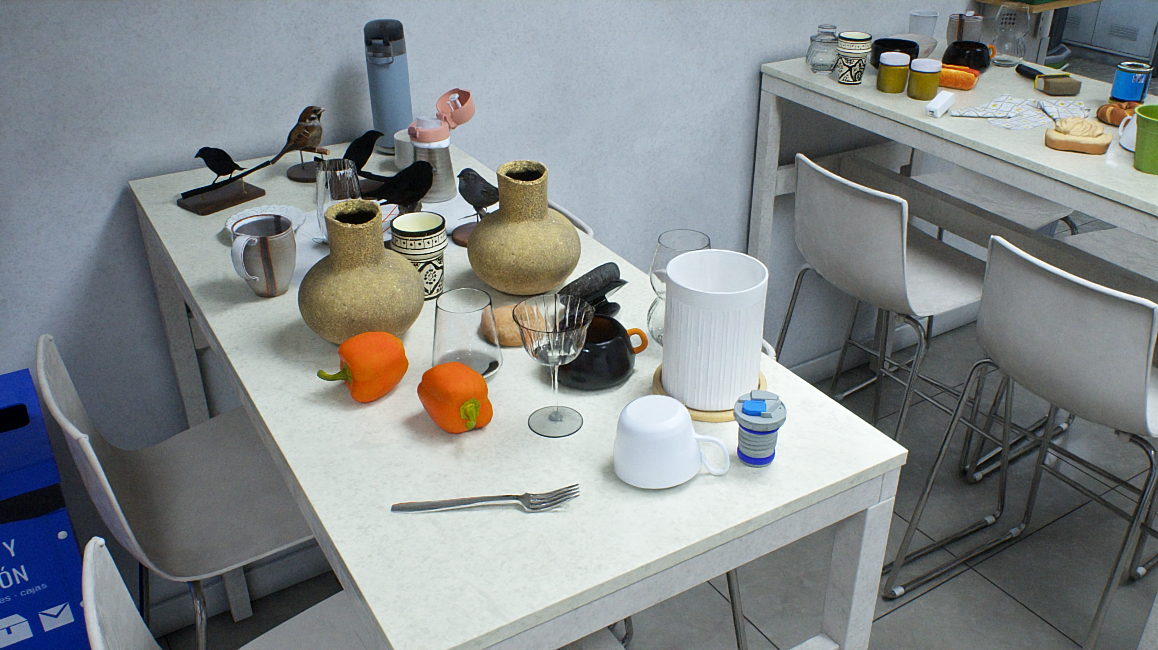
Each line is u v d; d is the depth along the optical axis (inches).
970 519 108.47
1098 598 98.14
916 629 94.74
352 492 43.40
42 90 71.07
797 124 112.03
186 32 74.54
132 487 69.39
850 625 50.03
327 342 54.68
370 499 42.98
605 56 94.92
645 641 93.61
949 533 106.52
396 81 77.91
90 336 79.94
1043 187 78.92
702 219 110.25
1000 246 76.61
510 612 37.22
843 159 113.77
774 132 107.09
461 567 39.32
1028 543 105.09
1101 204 74.92
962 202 102.14
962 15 106.48
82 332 79.48
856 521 47.39
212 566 62.22
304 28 78.99
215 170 70.91
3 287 75.02
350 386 49.22
